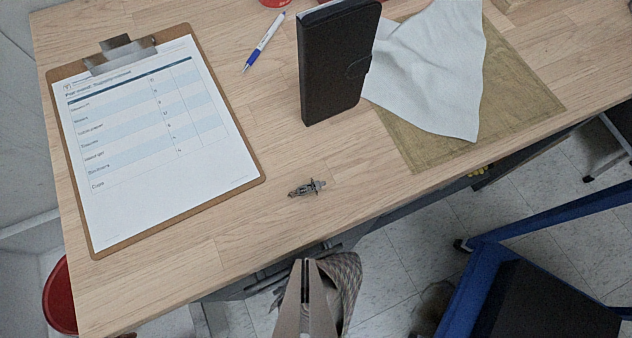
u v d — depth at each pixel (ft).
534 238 4.061
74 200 1.286
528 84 1.520
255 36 1.629
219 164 1.339
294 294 0.549
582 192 4.306
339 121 1.439
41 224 3.278
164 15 1.680
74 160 1.341
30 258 3.651
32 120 2.271
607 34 1.653
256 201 1.291
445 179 1.338
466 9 1.697
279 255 1.211
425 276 3.873
